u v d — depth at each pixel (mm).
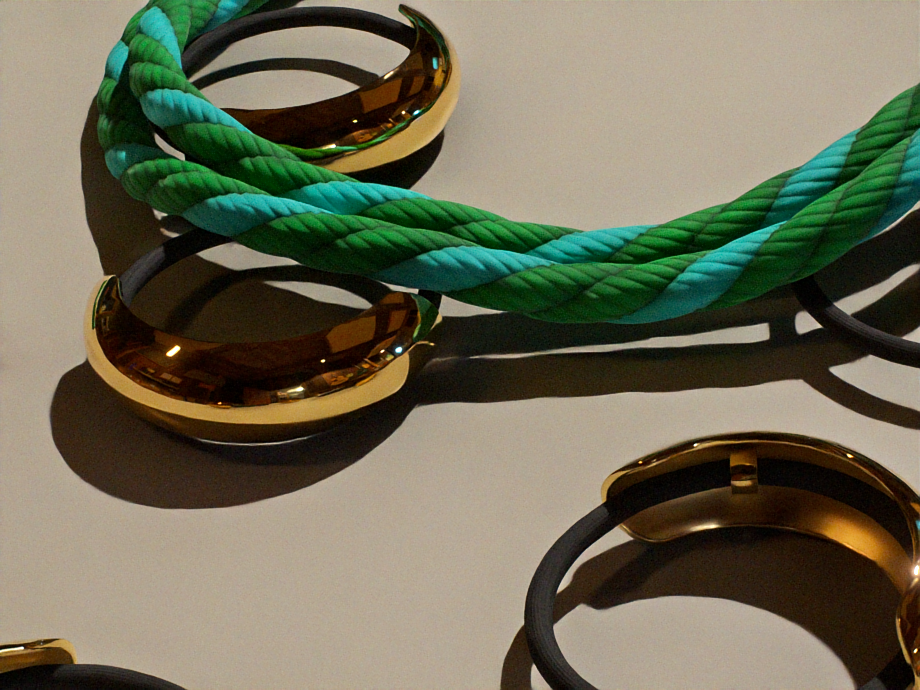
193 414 396
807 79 481
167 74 455
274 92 493
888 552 369
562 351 419
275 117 452
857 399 402
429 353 408
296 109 452
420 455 400
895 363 409
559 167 463
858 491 367
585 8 510
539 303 409
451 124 478
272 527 389
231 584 379
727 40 495
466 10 513
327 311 433
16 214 465
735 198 451
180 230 457
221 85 497
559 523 384
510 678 358
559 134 473
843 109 472
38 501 398
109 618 375
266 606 374
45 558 387
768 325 420
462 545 382
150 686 347
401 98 456
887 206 409
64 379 423
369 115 453
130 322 403
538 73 491
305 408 394
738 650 359
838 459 372
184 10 487
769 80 482
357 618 371
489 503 389
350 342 397
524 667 360
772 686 353
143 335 400
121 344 402
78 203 466
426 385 414
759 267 407
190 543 387
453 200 457
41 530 392
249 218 424
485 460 398
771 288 410
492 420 405
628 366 414
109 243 455
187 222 458
